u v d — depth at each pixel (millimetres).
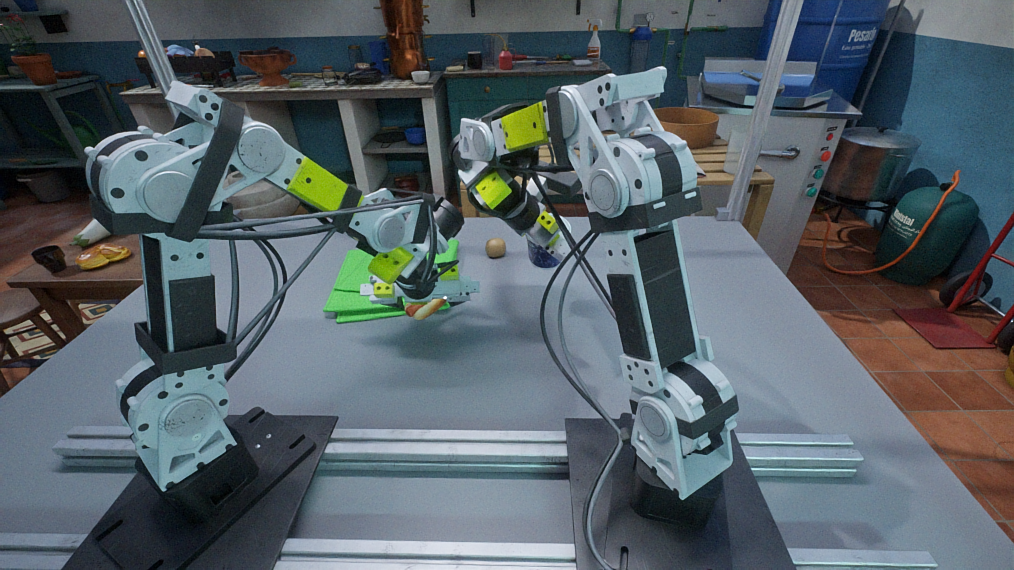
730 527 506
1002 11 2026
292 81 2733
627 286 422
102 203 379
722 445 479
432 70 3112
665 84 3158
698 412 418
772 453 589
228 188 417
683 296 445
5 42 3023
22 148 3382
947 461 1454
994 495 1358
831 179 2448
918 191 2148
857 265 2422
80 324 1740
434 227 614
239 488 539
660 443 452
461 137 624
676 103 3230
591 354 808
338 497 594
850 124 2960
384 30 2975
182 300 421
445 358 807
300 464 583
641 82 380
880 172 2278
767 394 724
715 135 1637
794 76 1998
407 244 646
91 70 3119
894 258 2236
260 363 806
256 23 2954
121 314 934
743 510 521
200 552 492
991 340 1879
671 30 2969
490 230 1211
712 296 945
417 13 2690
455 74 2624
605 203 404
